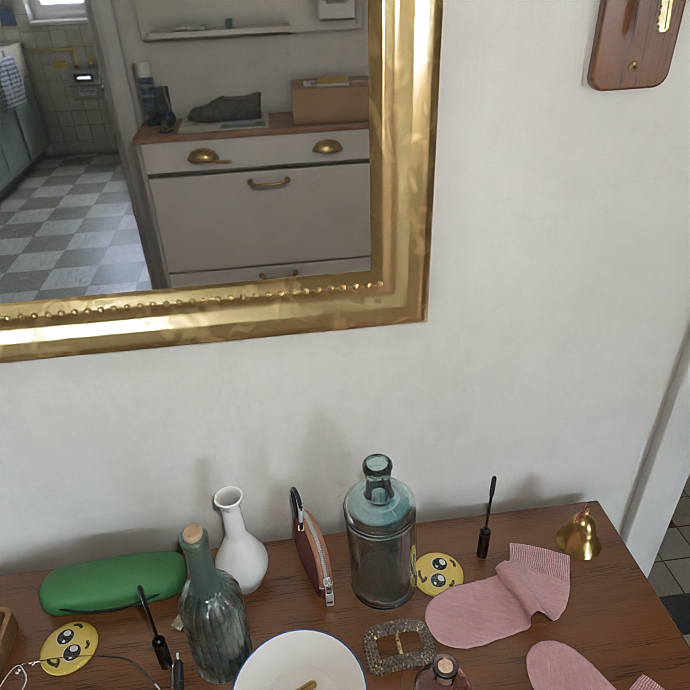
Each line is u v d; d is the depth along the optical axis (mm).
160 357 597
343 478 723
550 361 663
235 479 701
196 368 610
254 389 633
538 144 526
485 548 695
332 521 763
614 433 739
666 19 445
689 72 508
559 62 490
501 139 519
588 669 593
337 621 648
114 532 725
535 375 671
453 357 643
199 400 632
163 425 644
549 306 622
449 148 518
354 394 654
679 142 541
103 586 650
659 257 606
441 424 694
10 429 622
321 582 642
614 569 689
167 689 594
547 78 496
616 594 663
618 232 584
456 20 463
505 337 637
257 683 584
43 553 729
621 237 587
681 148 544
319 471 711
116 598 648
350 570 700
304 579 693
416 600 665
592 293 620
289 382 634
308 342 609
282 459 693
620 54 482
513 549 714
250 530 753
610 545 716
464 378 661
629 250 597
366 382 647
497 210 555
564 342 651
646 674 590
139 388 614
